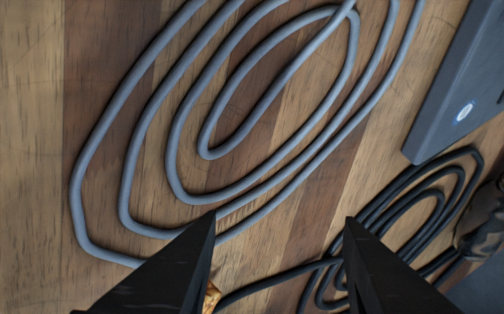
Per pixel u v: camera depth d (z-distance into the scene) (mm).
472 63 620
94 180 448
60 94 388
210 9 417
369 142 643
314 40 485
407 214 807
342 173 648
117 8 375
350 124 593
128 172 454
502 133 832
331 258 724
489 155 851
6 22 340
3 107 370
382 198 720
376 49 549
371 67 556
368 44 543
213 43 437
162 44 402
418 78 625
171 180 487
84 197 452
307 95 535
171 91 441
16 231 433
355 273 261
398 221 803
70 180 431
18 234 436
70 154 421
